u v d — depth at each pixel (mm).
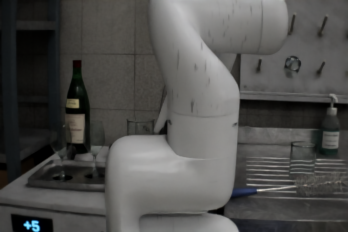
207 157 518
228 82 510
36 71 1684
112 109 1669
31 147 1439
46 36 1655
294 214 961
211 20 530
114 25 1614
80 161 1377
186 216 584
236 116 529
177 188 520
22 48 1676
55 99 1634
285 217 946
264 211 982
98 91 1665
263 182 1181
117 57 1633
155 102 1644
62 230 1097
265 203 1030
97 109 1677
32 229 1106
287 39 1522
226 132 519
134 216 540
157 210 542
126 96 1654
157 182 517
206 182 523
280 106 1587
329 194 1082
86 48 1643
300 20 1505
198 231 560
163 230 560
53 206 1084
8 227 1120
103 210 1067
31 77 1691
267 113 1597
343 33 1491
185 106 508
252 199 1057
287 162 1365
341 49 1502
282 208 998
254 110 1602
